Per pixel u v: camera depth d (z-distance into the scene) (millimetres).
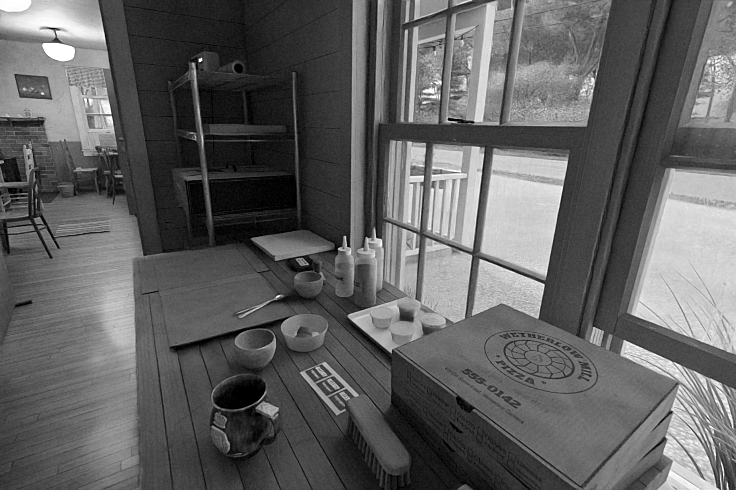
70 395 1928
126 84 2075
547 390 552
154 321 995
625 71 653
